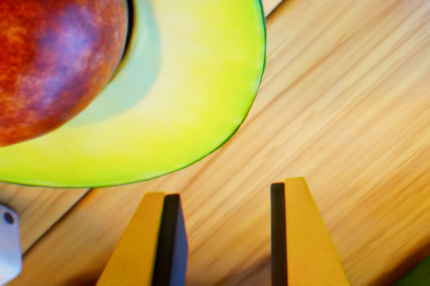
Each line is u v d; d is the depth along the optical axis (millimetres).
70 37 138
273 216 132
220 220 269
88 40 141
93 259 265
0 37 133
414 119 261
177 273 130
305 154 258
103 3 143
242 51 157
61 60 138
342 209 281
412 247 306
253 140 249
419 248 307
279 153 255
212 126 166
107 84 160
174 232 131
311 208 132
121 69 158
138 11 152
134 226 131
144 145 168
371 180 275
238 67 159
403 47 239
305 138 254
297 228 128
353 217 285
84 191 245
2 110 138
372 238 296
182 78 160
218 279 288
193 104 163
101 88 149
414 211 292
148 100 162
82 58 141
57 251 259
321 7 222
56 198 244
